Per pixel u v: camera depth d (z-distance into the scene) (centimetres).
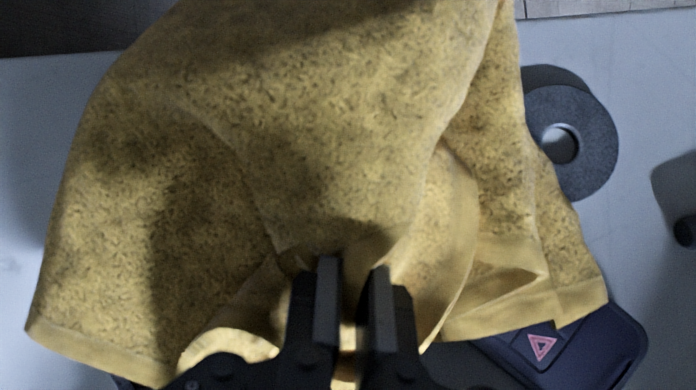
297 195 16.8
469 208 18.6
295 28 16.7
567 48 22.6
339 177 16.7
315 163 16.4
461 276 18.5
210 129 18.2
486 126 19.3
